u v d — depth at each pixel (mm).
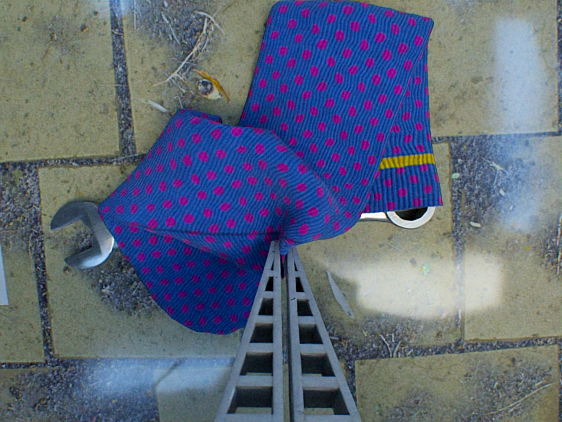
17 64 196
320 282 200
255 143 149
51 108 198
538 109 188
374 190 182
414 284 198
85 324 207
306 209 151
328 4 170
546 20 184
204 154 154
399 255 197
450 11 186
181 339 205
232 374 112
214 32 191
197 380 207
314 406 119
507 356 199
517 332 198
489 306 197
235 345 205
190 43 192
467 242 195
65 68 196
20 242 205
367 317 200
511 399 201
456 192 193
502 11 185
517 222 193
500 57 187
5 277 207
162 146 166
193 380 207
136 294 204
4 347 210
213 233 169
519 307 197
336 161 187
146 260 195
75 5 193
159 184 168
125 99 196
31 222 203
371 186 182
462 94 189
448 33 187
